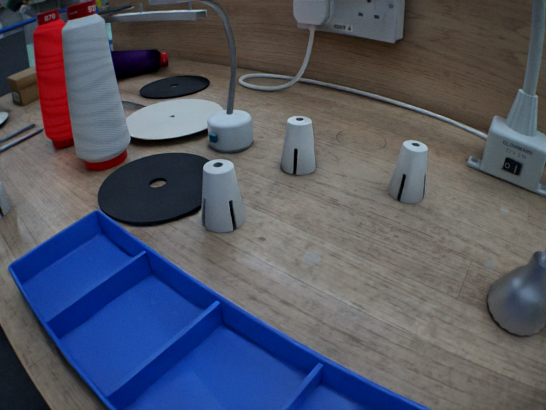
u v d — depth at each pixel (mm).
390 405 143
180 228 277
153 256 220
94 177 342
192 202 298
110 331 192
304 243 261
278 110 467
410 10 417
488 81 396
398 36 428
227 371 175
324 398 161
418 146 287
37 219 286
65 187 329
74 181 337
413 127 428
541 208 287
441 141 398
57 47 341
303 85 555
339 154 368
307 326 203
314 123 432
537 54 265
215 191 256
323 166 349
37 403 843
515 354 169
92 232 258
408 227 272
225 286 229
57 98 366
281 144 387
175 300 214
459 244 254
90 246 253
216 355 183
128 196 306
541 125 370
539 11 239
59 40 339
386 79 492
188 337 178
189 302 213
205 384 168
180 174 334
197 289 202
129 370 172
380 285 226
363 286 226
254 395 163
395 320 202
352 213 289
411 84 471
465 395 155
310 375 155
